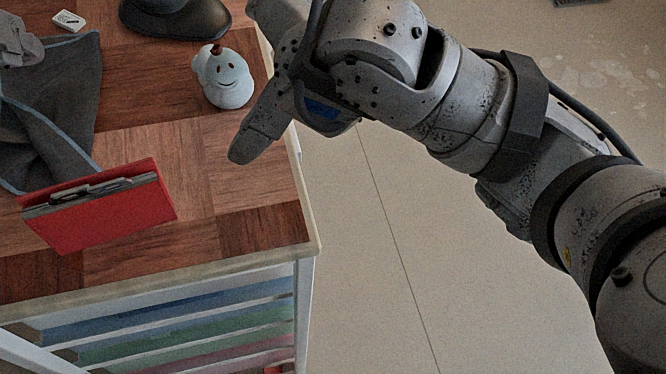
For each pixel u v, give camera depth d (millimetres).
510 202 300
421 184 1447
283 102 300
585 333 1261
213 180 498
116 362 708
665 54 1750
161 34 578
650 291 147
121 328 611
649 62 1727
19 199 386
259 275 600
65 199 393
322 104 291
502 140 276
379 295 1282
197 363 870
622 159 261
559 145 287
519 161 282
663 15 1849
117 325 612
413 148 1506
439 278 1312
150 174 407
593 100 1632
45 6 601
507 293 1302
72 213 405
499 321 1265
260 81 562
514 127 272
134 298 567
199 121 531
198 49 580
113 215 429
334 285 1289
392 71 254
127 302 572
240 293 639
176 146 515
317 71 260
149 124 527
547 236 260
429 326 1250
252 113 380
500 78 279
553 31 1782
